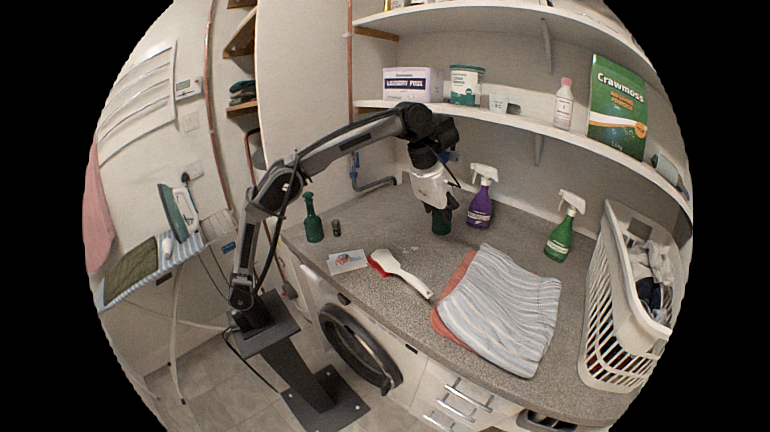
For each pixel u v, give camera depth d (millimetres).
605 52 305
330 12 556
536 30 428
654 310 193
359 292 549
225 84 850
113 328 417
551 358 353
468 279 444
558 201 681
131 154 553
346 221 827
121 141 458
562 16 257
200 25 545
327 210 896
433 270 616
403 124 416
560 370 321
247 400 868
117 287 409
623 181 474
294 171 354
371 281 582
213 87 806
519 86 616
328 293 820
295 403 916
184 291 990
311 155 375
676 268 202
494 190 845
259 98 541
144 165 644
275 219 994
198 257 1038
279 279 1574
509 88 643
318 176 813
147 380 575
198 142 863
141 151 605
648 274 266
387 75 694
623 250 272
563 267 594
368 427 848
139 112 510
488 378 346
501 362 324
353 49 697
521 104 641
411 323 472
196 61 658
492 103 525
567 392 270
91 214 293
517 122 474
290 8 456
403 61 856
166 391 633
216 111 877
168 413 456
